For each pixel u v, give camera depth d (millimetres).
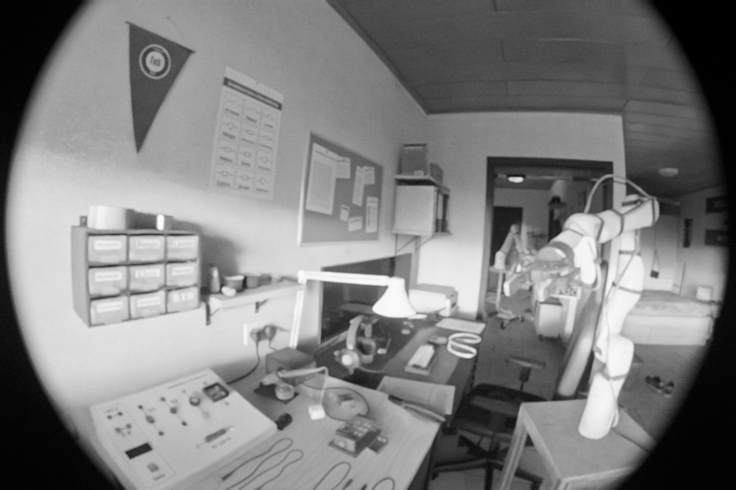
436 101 2649
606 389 691
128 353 663
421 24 1533
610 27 1161
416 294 2445
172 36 706
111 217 535
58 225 503
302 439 718
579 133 2330
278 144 1179
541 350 3321
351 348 1155
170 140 767
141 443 487
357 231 1796
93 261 490
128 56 603
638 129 2360
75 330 533
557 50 1529
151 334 734
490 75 2027
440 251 2878
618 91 1795
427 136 2951
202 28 790
